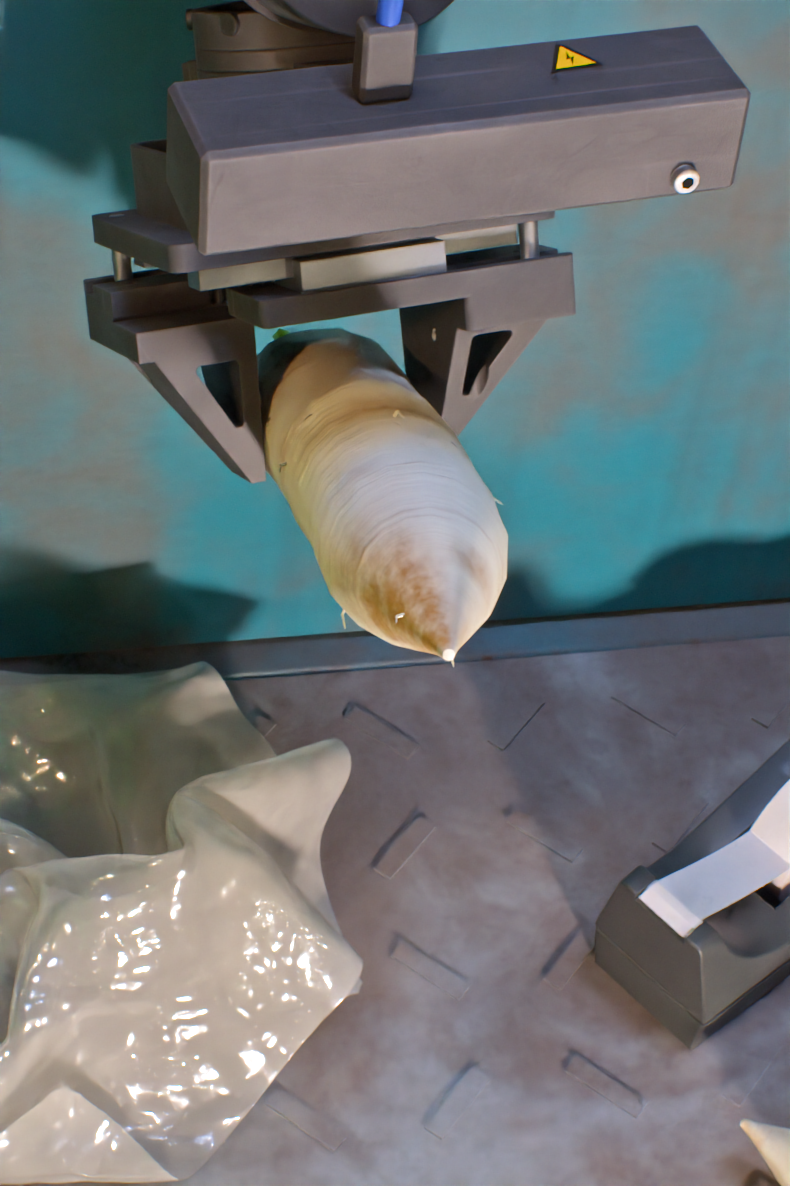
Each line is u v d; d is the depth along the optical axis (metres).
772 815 0.838
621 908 0.815
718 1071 0.837
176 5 0.698
